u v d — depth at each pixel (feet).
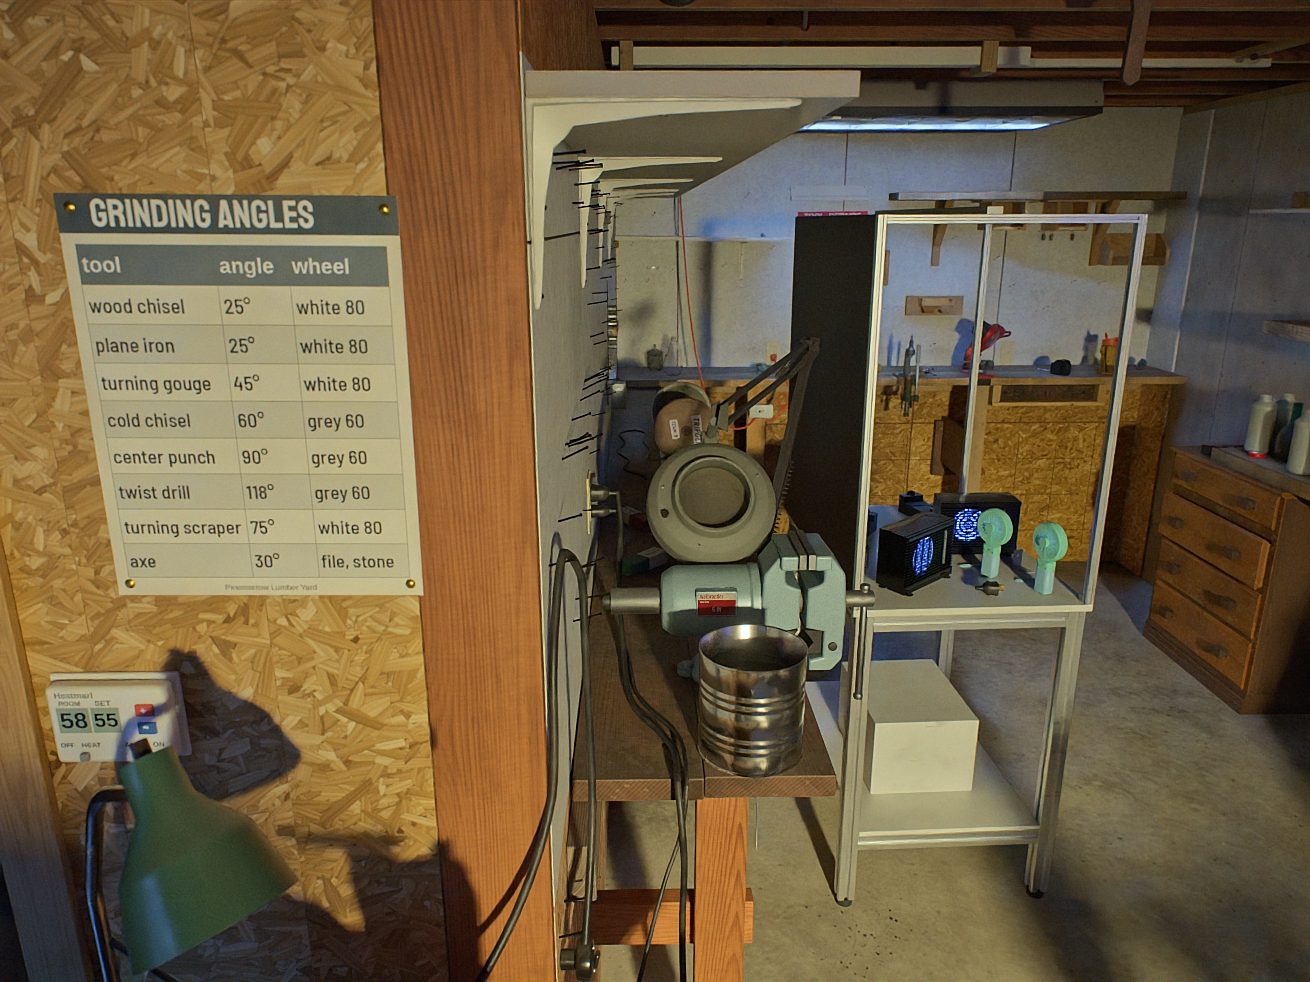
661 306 15.087
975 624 7.490
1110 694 11.852
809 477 8.760
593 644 5.629
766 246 14.850
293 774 3.201
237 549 2.964
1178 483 12.617
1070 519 16.241
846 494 7.433
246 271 2.723
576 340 4.988
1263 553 10.856
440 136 2.631
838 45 10.123
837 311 7.611
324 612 3.034
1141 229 6.658
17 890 3.256
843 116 12.044
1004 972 7.477
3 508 2.916
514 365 2.818
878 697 8.767
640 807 9.597
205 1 2.525
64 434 2.853
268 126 2.616
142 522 2.933
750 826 9.290
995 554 7.909
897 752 8.408
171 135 2.618
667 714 4.827
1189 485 12.366
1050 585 7.589
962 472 9.969
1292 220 12.027
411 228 2.700
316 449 2.877
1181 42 10.174
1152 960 7.593
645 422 11.838
